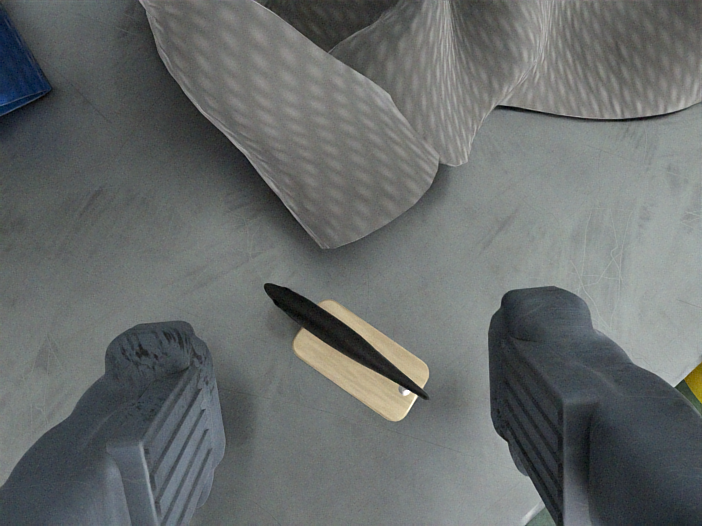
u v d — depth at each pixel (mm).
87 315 150
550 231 171
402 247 165
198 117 169
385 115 142
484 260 167
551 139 181
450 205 170
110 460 82
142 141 165
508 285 165
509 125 180
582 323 105
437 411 153
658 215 177
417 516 145
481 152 177
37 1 174
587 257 170
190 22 120
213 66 123
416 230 167
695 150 185
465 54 167
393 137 140
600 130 184
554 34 183
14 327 147
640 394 85
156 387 100
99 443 83
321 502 143
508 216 171
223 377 149
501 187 174
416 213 168
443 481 148
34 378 144
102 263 154
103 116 166
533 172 177
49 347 147
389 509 145
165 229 159
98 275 153
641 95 183
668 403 83
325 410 150
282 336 154
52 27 173
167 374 104
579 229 173
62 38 172
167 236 158
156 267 156
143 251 156
